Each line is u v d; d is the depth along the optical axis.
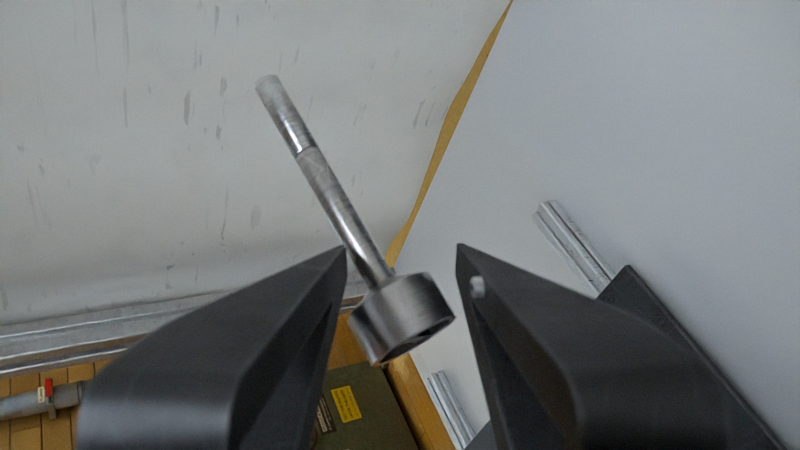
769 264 0.356
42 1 0.386
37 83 0.425
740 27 0.358
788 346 0.351
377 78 0.558
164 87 0.470
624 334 0.084
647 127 0.422
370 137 0.617
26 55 0.407
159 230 0.577
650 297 0.403
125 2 0.408
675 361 0.075
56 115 0.449
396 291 0.131
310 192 0.631
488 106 0.580
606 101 0.452
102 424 0.070
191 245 0.617
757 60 0.351
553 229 0.493
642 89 0.422
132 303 0.650
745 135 0.361
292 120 0.157
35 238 0.521
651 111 0.418
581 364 0.075
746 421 0.352
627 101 0.435
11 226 0.500
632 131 0.433
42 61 0.414
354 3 0.478
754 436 0.349
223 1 0.434
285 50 0.490
